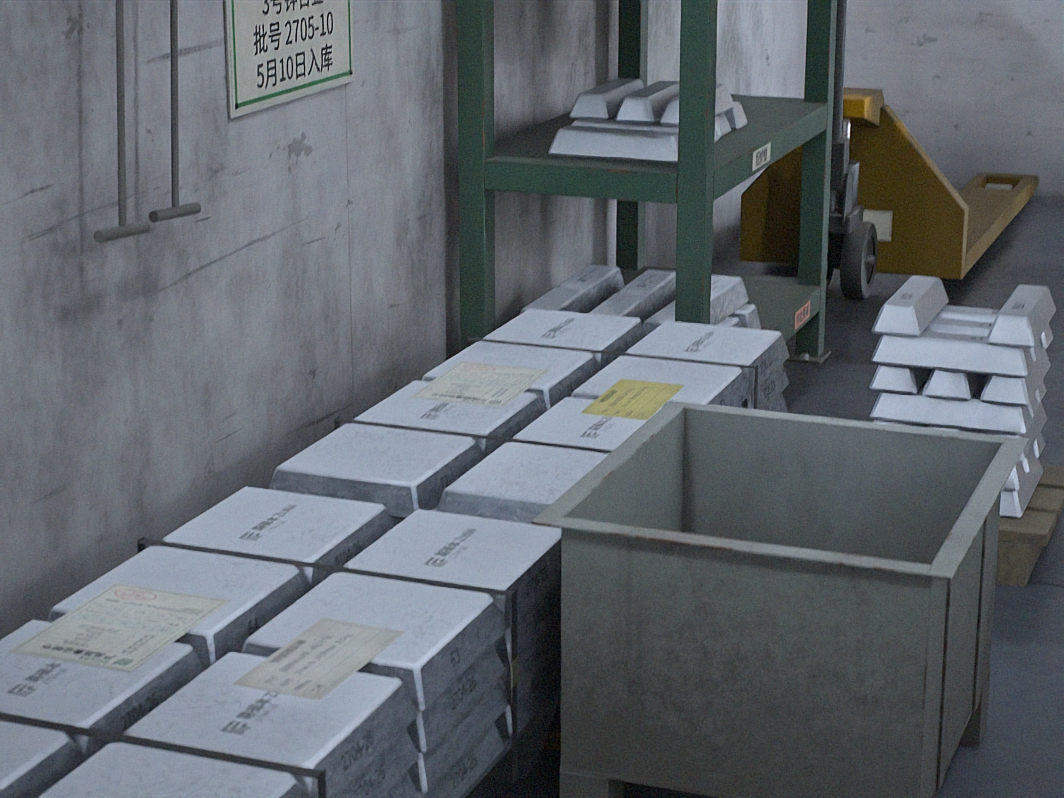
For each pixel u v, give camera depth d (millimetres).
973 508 2439
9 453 2618
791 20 5907
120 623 2326
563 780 2500
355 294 3486
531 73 4117
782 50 5850
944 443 2702
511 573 2471
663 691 2423
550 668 2597
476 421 3041
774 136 3986
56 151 2646
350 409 3513
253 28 3066
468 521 2640
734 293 4046
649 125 3806
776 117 4175
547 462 2863
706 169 3590
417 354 3745
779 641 2354
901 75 6270
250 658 2237
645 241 4889
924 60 6234
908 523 2748
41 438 2680
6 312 2582
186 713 2108
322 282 3370
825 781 2379
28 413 2647
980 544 2573
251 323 3164
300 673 2198
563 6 4242
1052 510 3339
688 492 2849
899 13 6225
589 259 4541
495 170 3726
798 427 2768
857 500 2765
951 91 6230
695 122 3572
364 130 3455
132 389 2870
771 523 2817
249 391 3180
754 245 5213
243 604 2381
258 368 3199
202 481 3075
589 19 4390
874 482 2750
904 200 5049
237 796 1939
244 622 2368
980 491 2496
